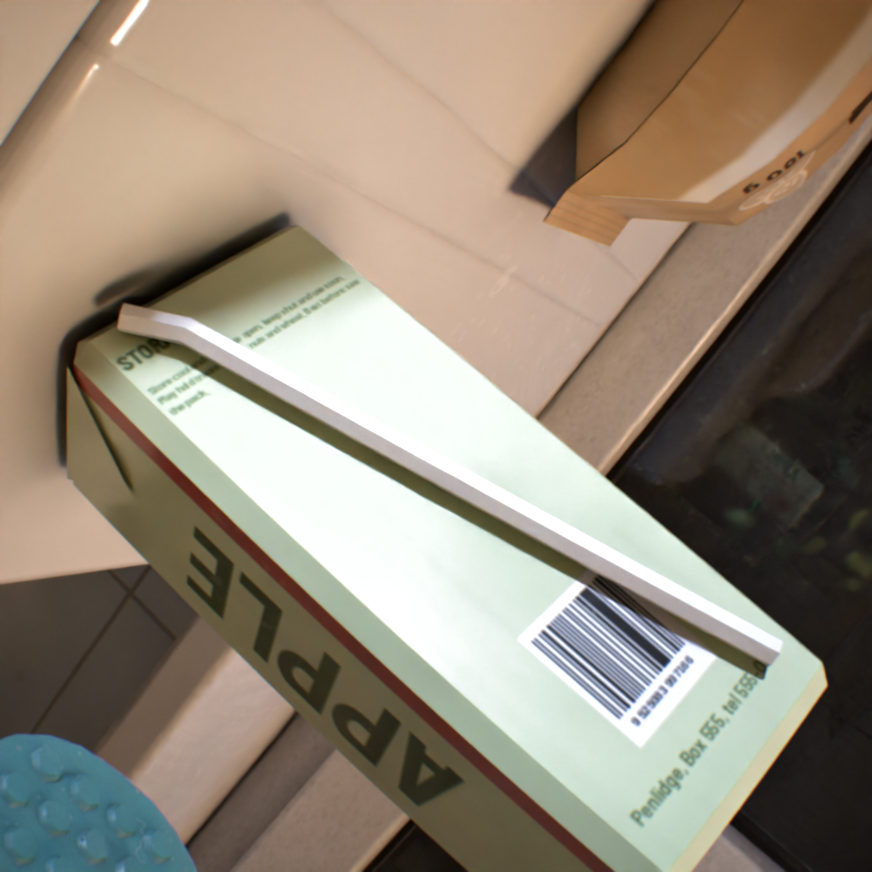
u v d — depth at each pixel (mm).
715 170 253
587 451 681
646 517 174
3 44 123
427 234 251
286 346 177
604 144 260
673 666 158
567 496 172
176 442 162
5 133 134
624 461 702
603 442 678
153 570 605
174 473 164
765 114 248
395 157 214
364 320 184
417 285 266
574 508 171
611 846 140
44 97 136
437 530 163
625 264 400
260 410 168
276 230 199
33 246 150
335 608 154
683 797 146
